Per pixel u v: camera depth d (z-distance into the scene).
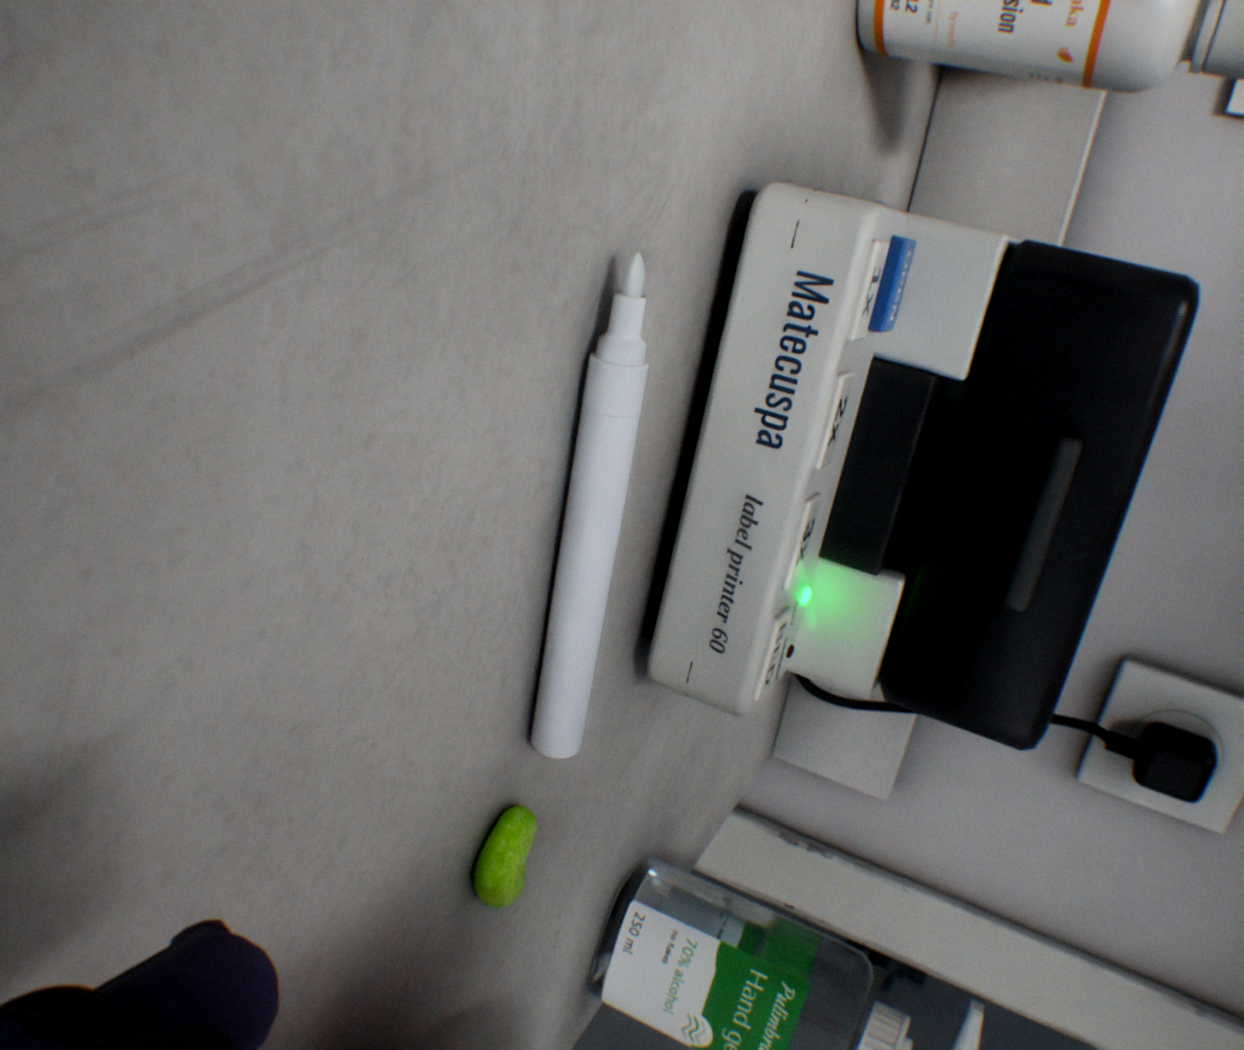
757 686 0.346
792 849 0.715
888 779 0.659
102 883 0.161
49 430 0.128
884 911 0.697
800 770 0.707
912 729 0.661
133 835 0.164
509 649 0.272
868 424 0.360
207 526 0.159
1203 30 0.328
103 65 0.119
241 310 0.151
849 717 0.658
